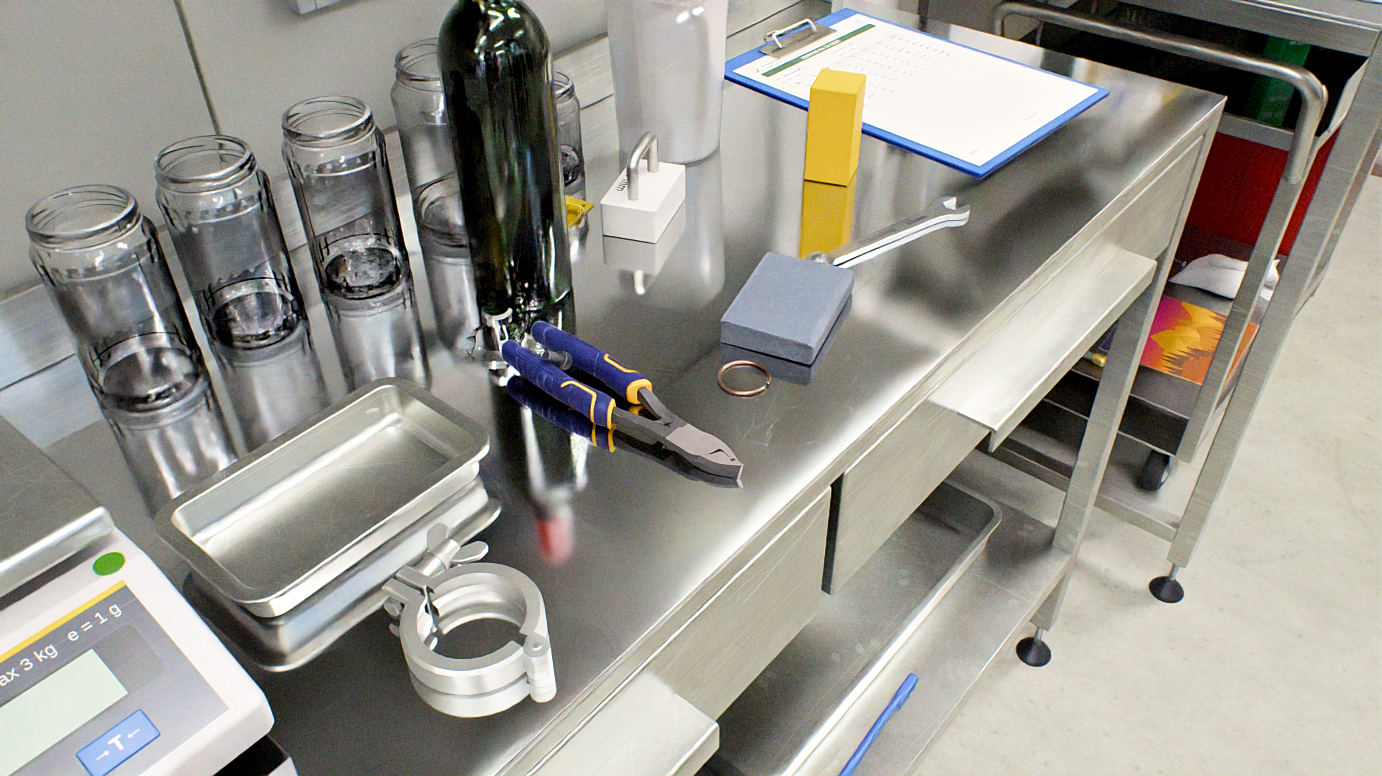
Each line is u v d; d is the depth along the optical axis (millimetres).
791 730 1282
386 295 850
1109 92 1107
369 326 819
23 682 500
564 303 840
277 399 756
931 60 1166
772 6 1269
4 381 765
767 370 771
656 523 663
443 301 843
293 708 567
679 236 912
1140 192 1010
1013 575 1463
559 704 567
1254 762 1522
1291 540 1831
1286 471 1955
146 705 511
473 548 634
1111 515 1876
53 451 718
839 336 805
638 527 661
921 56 1174
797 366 778
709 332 810
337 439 706
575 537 655
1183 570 1782
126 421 740
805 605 775
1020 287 852
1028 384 883
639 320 822
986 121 1057
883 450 768
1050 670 1636
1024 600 1431
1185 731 1558
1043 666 1642
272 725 560
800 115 1080
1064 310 959
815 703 1310
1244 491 1918
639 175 930
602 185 979
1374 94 1210
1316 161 2153
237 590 588
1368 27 1184
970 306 832
